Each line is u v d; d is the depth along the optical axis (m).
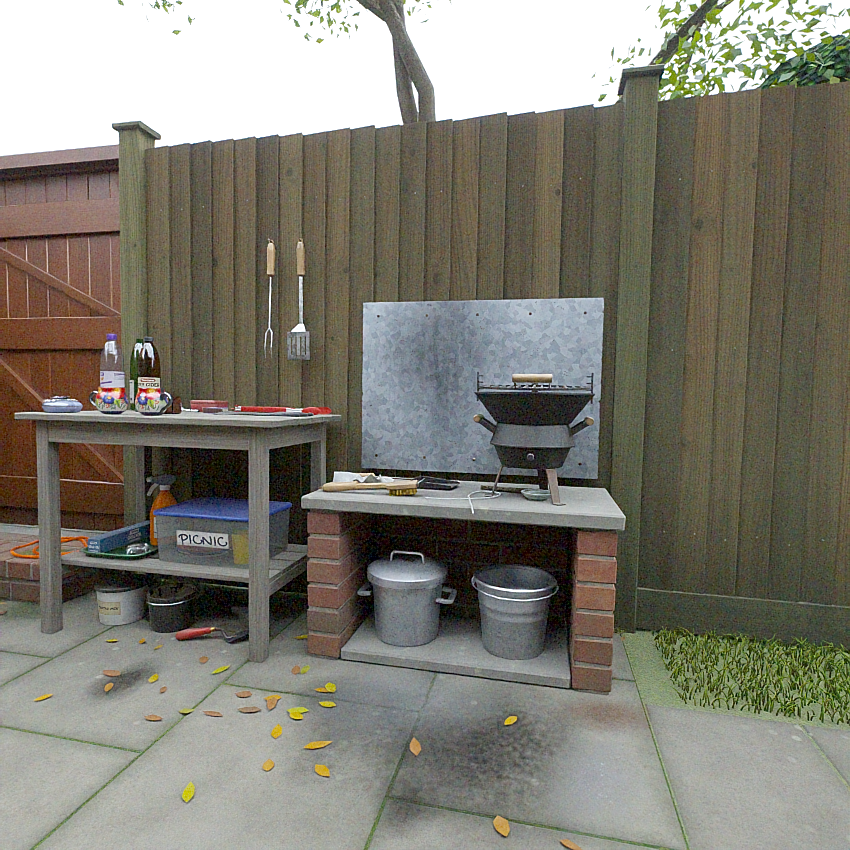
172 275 2.219
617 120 1.813
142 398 1.656
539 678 1.507
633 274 1.808
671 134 1.786
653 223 1.818
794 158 1.715
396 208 1.990
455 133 1.941
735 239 1.759
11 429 2.502
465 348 1.940
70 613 1.947
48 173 2.351
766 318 1.751
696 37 2.309
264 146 2.098
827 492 1.738
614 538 1.438
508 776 1.148
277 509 1.852
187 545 1.769
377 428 2.028
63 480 2.426
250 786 1.105
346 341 2.059
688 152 1.771
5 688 1.452
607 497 1.682
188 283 2.192
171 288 2.225
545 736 1.287
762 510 1.781
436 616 1.696
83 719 1.321
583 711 1.393
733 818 1.043
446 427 1.971
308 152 2.062
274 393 2.137
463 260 1.953
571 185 1.862
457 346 1.946
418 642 1.655
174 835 0.979
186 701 1.406
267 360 2.141
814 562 1.760
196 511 1.806
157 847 0.953
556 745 1.254
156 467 2.282
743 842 0.987
